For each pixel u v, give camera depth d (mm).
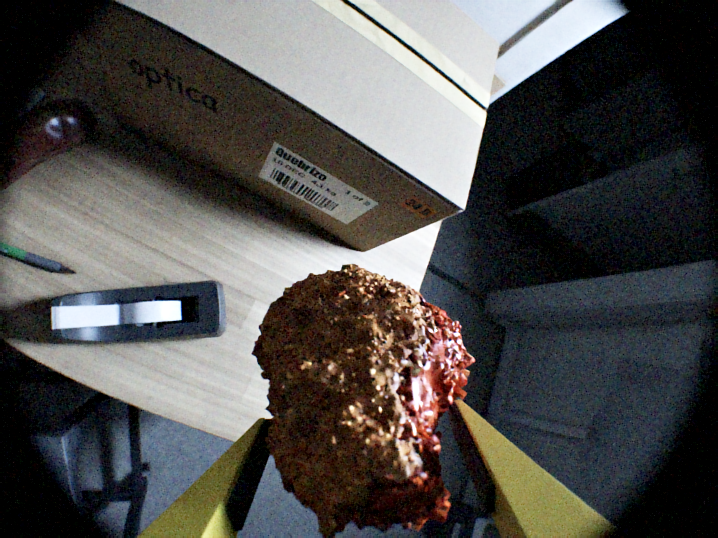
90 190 335
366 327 89
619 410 1063
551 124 2520
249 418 374
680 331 1086
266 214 425
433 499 68
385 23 299
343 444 68
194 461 1055
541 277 2088
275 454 71
